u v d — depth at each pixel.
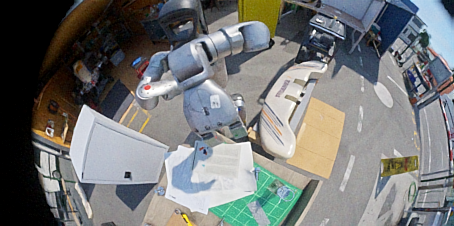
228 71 1.720
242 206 0.445
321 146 1.382
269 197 0.463
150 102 0.267
